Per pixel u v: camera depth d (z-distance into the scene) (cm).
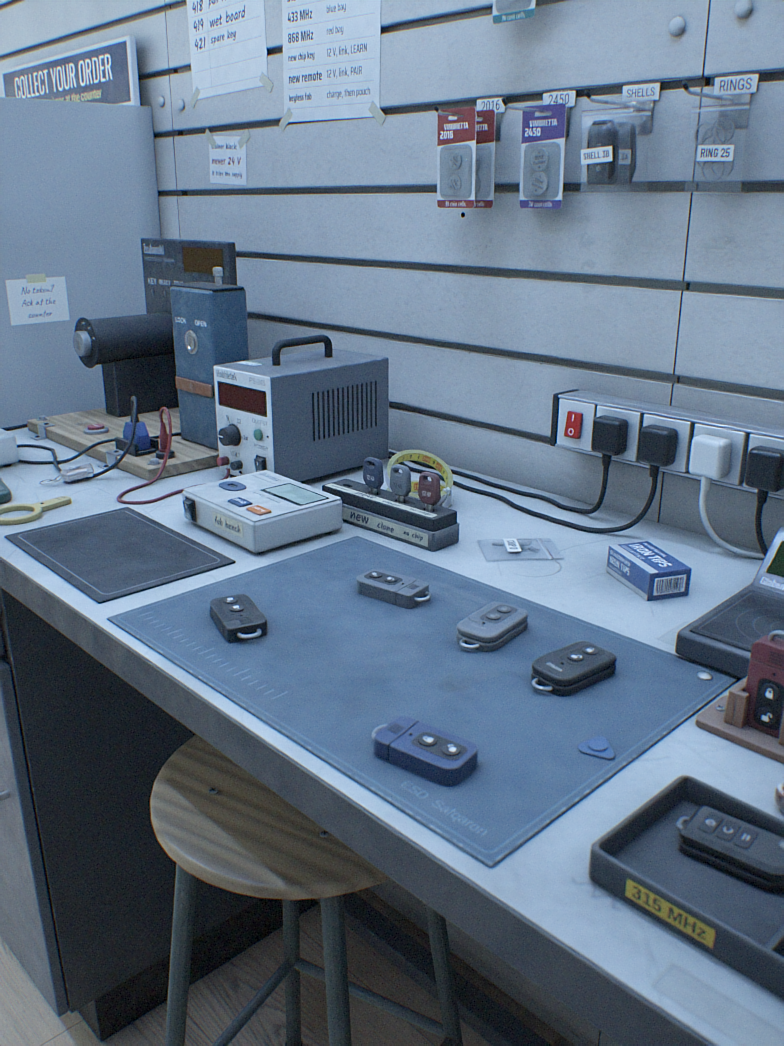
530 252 108.2
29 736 113.4
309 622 78.4
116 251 161.9
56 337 158.1
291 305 143.9
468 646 72.9
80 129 152.0
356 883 80.3
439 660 71.9
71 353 160.7
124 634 76.6
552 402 105.5
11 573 91.3
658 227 95.5
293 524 95.1
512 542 95.4
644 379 101.1
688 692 67.1
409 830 52.7
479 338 117.1
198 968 146.1
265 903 153.5
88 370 163.8
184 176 157.4
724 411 94.9
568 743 60.8
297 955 122.8
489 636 72.7
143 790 128.0
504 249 110.9
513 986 142.8
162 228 166.4
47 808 117.8
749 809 51.2
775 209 86.2
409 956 128.0
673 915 44.7
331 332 138.3
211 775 94.1
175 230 163.4
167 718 127.9
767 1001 41.1
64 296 157.2
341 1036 86.6
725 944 42.7
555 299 107.2
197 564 90.7
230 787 92.2
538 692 67.2
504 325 113.7
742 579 87.8
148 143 161.0
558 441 106.2
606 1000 42.9
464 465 124.4
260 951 152.9
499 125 107.0
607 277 102.6
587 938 44.8
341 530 100.9
